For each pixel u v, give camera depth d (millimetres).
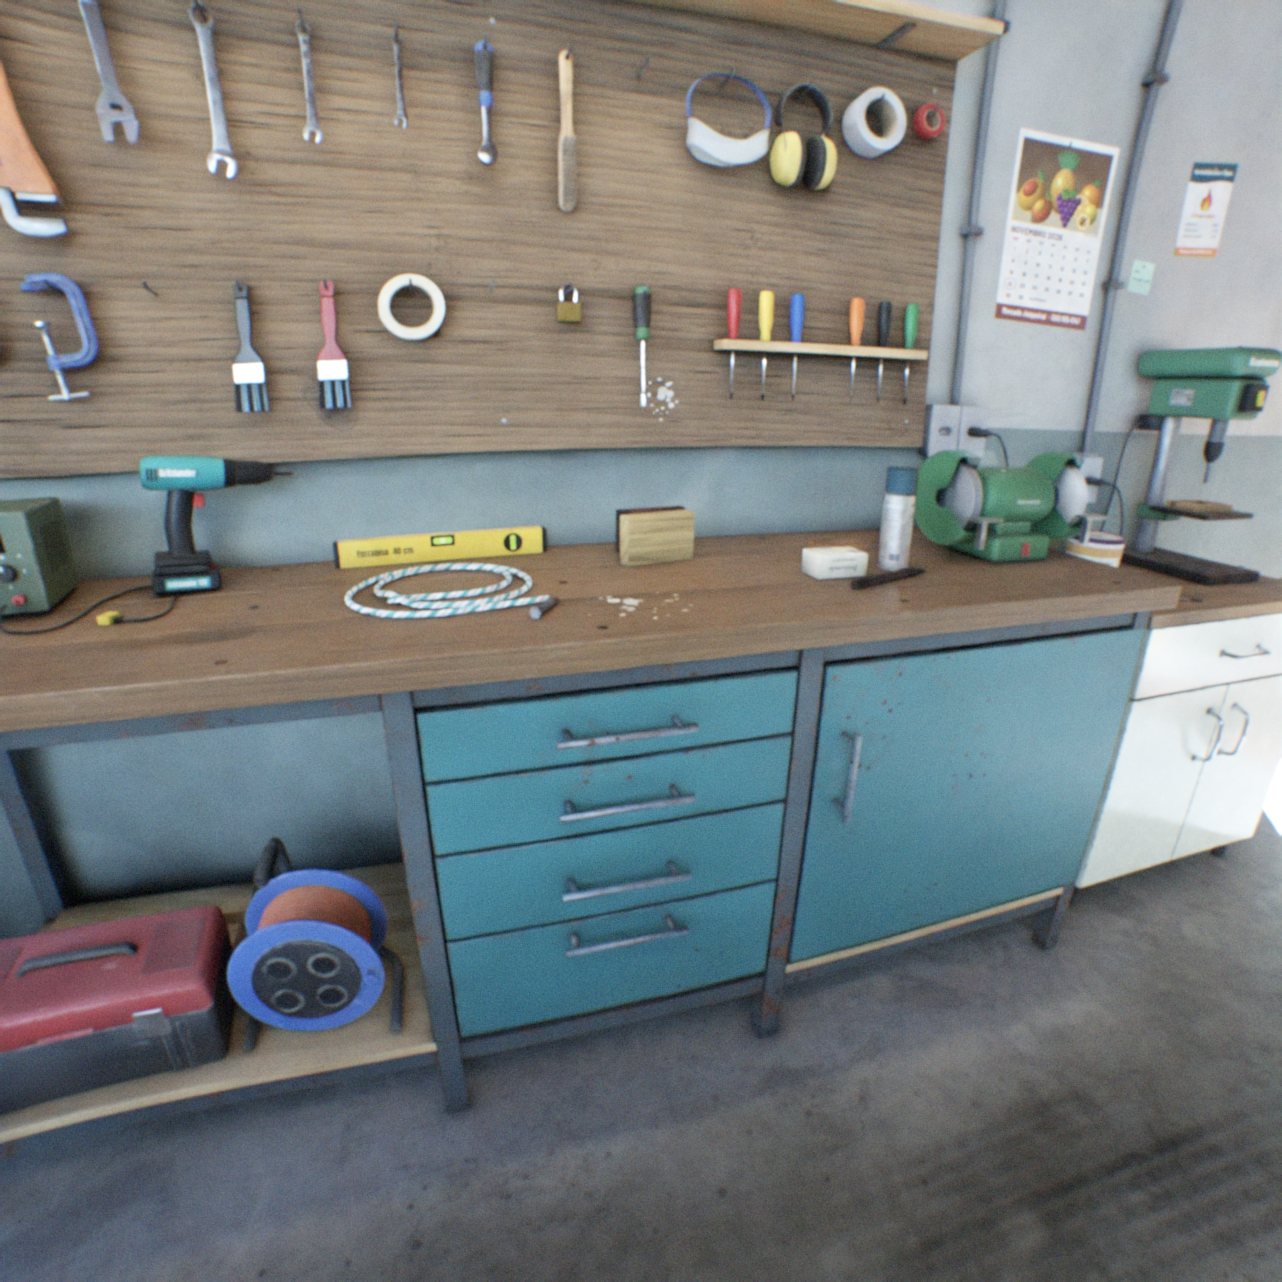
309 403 1275
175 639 970
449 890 1070
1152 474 1848
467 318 1305
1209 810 1751
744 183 1359
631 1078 1310
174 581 1161
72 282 1079
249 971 1073
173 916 1182
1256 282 1851
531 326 1343
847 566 1284
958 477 1376
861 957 1410
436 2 1118
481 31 1149
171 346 1177
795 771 1186
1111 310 1713
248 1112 1214
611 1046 1382
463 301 1293
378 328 1267
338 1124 1200
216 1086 1073
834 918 1334
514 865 1088
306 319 1227
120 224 1097
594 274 1342
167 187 1099
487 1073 1315
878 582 1248
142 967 1066
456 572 1313
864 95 1315
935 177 1462
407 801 1005
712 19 1241
